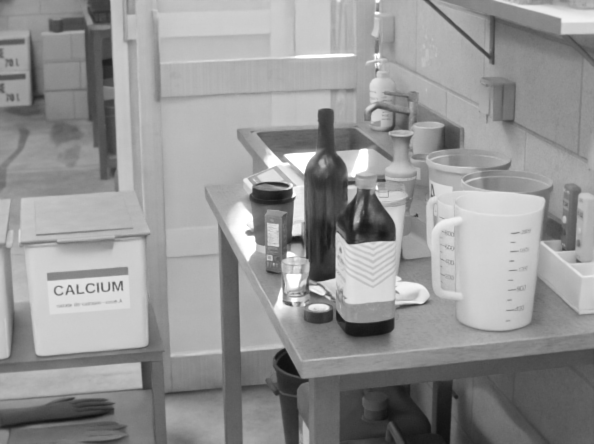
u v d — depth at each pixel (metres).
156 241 3.519
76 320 2.885
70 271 2.844
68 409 3.234
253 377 3.708
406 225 2.282
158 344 2.973
